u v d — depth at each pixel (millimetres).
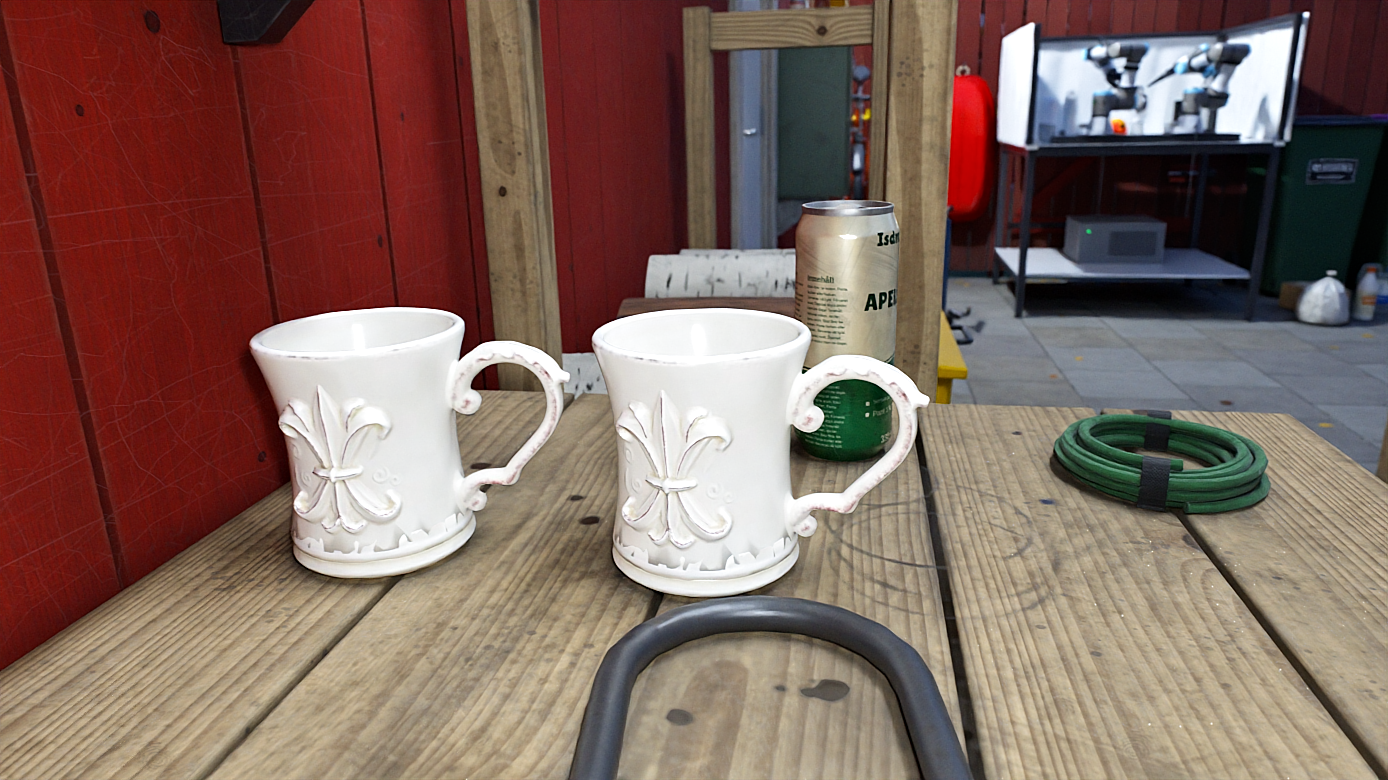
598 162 1193
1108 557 408
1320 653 331
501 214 724
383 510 396
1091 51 4504
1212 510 444
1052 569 399
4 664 364
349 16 601
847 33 1485
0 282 358
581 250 1130
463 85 778
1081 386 3582
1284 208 4897
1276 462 508
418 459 402
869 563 409
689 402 353
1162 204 5569
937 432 572
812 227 494
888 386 358
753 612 352
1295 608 362
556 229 1033
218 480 488
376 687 330
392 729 306
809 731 299
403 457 397
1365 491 467
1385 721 294
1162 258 5079
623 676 309
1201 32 5054
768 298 1129
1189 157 5464
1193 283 5536
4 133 358
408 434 396
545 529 453
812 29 1493
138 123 426
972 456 531
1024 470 508
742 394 353
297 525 411
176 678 338
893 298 505
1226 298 5089
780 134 3642
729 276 1205
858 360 362
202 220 471
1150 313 4782
